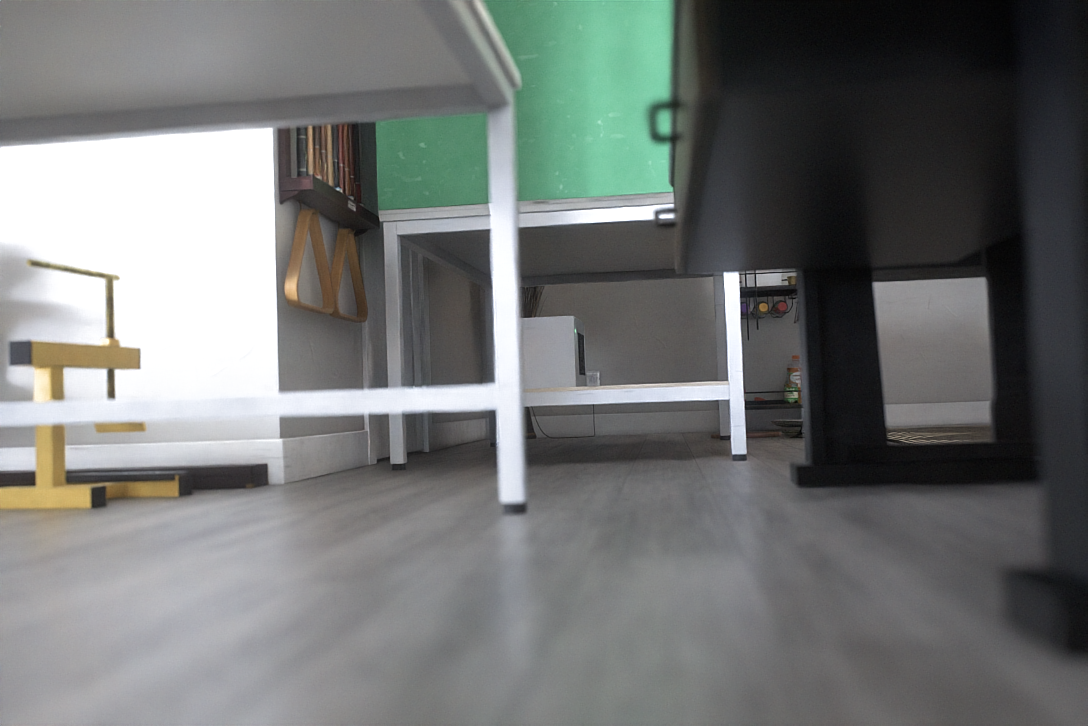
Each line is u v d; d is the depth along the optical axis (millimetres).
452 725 595
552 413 5695
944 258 1937
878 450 2034
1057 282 734
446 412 4768
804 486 2017
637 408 5644
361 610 946
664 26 3017
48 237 2791
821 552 1196
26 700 680
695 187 1215
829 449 2025
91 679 729
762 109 887
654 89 3015
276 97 1812
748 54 832
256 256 2723
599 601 949
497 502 1954
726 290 2980
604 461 3175
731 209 1354
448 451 4288
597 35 3048
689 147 1021
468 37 1436
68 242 2784
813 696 627
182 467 2577
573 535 1428
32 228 2797
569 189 3043
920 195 1303
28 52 1549
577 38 3057
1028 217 787
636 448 3964
